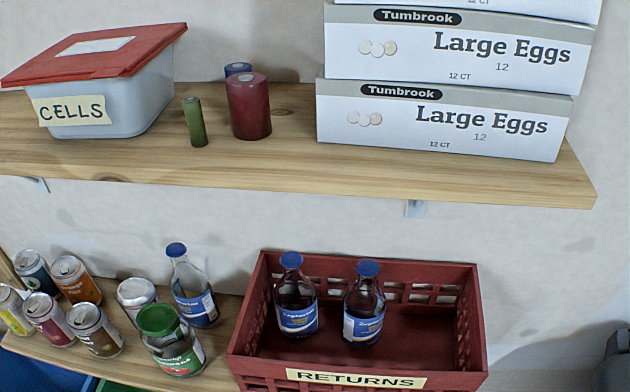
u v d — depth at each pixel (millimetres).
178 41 483
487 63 316
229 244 721
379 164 360
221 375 673
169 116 441
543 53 302
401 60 325
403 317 757
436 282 694
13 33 486
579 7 279
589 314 753
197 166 363
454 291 710
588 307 737
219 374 675
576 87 317
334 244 688
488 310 768
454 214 615
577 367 916
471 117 344
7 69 528
